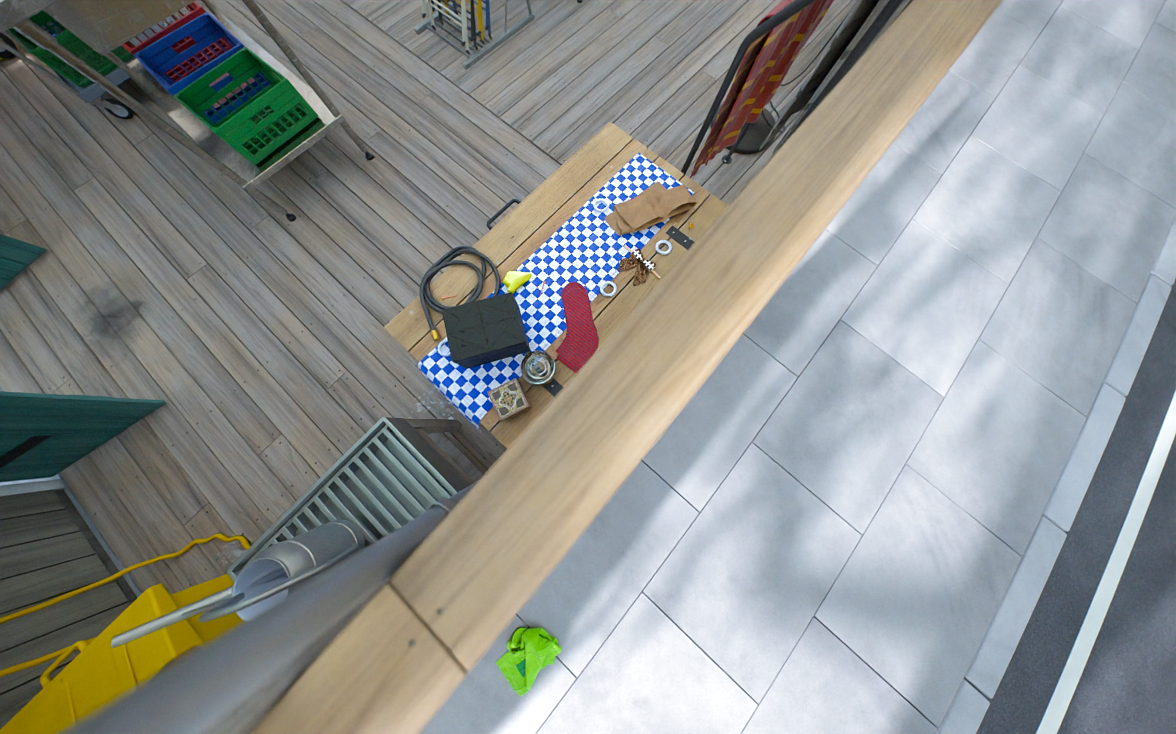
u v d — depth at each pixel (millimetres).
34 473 1202
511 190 1620
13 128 1689
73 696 700
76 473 1284
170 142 1673
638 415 326
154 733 125
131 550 1221
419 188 1620
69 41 1454
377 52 1834
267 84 1432
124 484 1277
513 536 298
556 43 1863
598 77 1804
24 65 1796
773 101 1778
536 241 879
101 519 1245
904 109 425
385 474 829
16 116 1708
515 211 901
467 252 856
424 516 388
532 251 872
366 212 1582
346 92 1762
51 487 1239
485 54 1830
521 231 886
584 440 319
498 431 759
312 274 1501
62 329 1426
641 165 941
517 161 1663
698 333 347
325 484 823
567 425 323
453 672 273
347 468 831
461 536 298
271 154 1370
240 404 1356
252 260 1516
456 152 1672
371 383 1384
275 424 1339
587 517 303
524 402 723
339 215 1577
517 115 1734
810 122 417
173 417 1341
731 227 378
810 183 394
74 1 827
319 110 1429
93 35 880
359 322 1448
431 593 287
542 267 860
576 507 305
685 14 1933
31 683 880
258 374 1388
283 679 269
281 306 1462
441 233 1559
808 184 394
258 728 262
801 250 372
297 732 262
